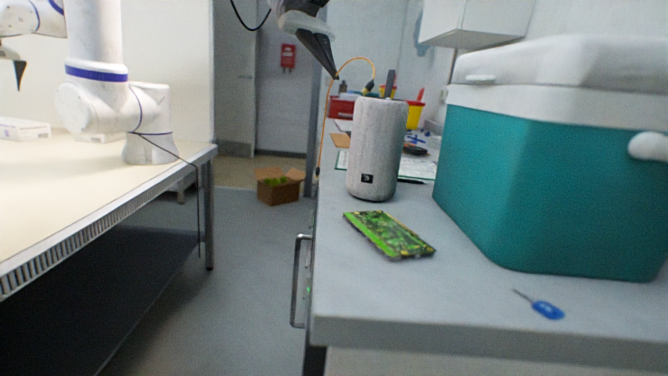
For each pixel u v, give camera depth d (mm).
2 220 727
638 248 399
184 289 1736
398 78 2884
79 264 1465
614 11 758
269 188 2931
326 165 836
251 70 4162
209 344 1405
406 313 314
